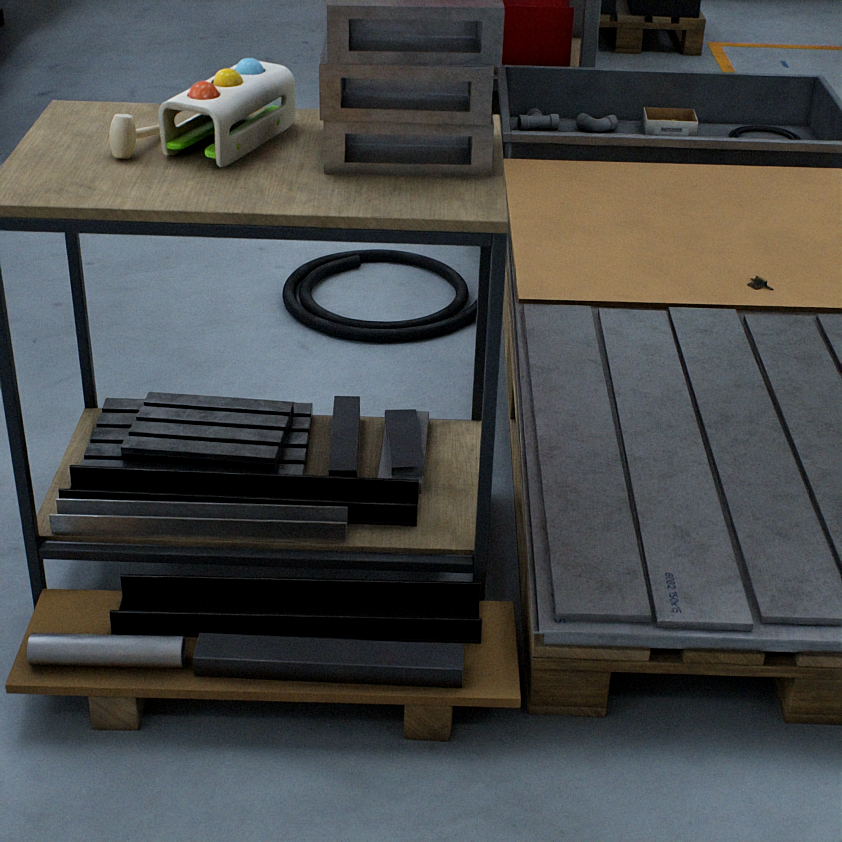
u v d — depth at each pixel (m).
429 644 2.198
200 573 2.554
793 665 2.197
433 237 2.033
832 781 2.152
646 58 5.397
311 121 2.362
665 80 4.436
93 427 2.656
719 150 3.931
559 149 3.938
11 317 3.400
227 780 2.119
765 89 4.445
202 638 2.195
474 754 2.180
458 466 2.574
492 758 2.174
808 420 2.696
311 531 2.352
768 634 2.166
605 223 3.504
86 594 2.344
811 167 3.952
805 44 5.622
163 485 2.471
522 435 2.668
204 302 3.498
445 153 2.192
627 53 5.447
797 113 4.484
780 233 3.480
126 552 2.343
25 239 3.794
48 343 3.291
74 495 2.399
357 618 2.236
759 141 3.894
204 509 2.386
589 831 2.053
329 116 2.106
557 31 4.529
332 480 2.453
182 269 3.659
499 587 2.543
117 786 2.103
